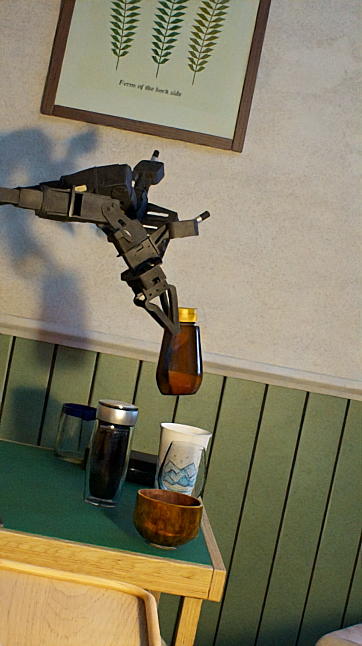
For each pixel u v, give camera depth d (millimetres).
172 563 1771
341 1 2733
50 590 1240
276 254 2758
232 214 2747
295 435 2780
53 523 1861
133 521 1848
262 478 2781
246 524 2786
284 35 2729
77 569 1763
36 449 2459
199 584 1776
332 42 2737
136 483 2314
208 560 1820
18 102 2702
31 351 2732
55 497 2049
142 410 2755
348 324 2778
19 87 2700
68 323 2739
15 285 2726
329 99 2745
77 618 1164
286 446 2781
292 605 2804
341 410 2783
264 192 2748
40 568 1284
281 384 2763
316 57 2737
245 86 2709
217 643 2799
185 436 2016
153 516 1815
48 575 1283
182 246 2744
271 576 2797
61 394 2742
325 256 2766
